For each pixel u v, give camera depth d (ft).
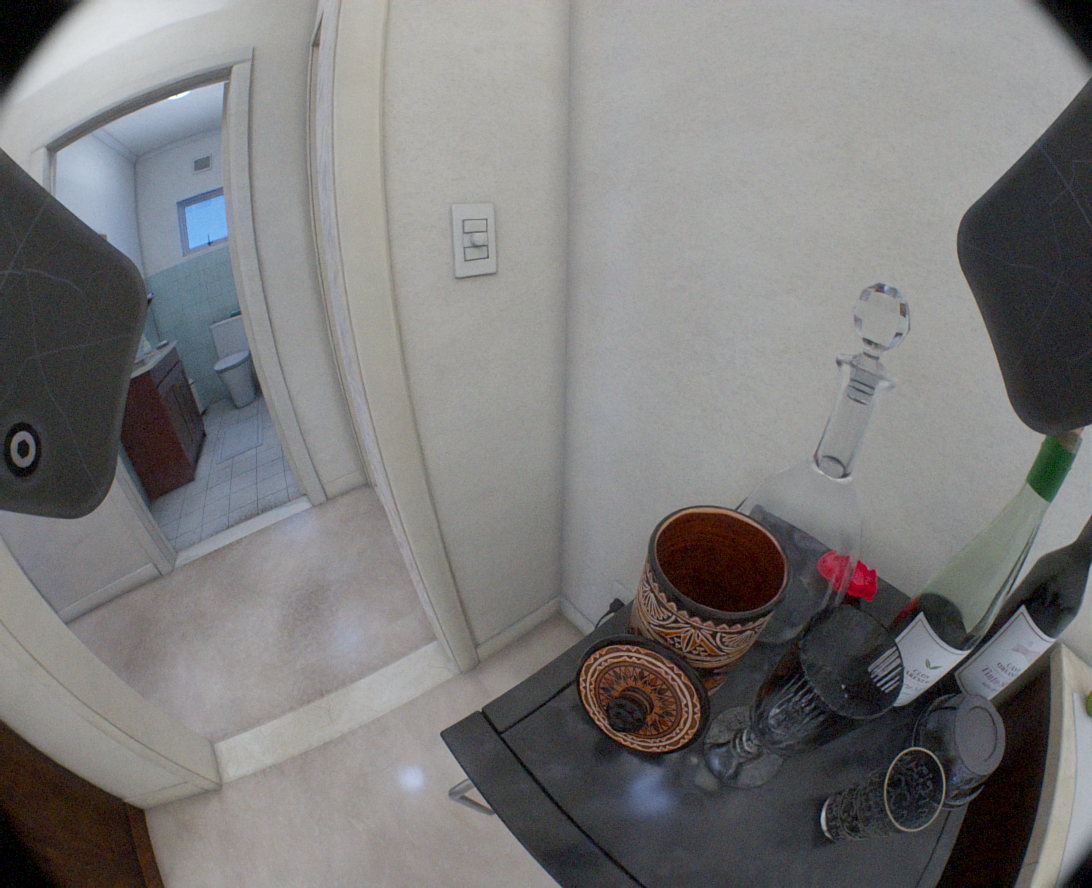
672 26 0.965
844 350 1.189
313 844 1.702
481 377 2.228
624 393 2.279
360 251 1.415
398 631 3.862
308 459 5.191
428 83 1.171
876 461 1.211
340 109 0.996
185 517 5.019
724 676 0.822
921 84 0.421
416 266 1.665
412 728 2.932
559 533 3.500
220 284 8.068
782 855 0.468
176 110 3.138
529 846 0.575
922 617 0.629
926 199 0.675
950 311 0.777
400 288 1.668
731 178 1.242
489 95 1.375
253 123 2.471
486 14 1.052
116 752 0.938
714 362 1.714
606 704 0.812
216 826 1.415
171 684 2.517
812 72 0.715
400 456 2.045
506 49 1.246
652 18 0.992
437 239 1.661
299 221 3.647
